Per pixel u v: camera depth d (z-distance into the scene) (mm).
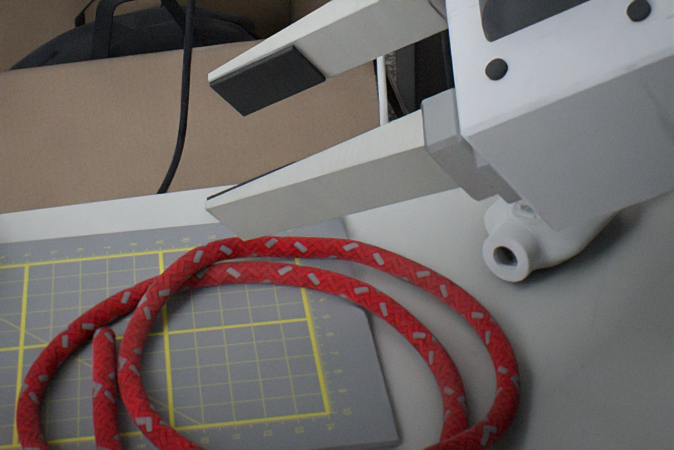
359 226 602
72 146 1588
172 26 1835
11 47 2098
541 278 565
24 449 484
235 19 1883
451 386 501
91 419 503
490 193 434
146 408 495
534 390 510
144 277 573
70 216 618
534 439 489
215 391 513
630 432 490
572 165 408
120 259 584
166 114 1603
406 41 484
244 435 493
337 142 1622
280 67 490
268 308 552
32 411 497
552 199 419
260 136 1612
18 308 560
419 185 442
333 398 507
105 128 1594
